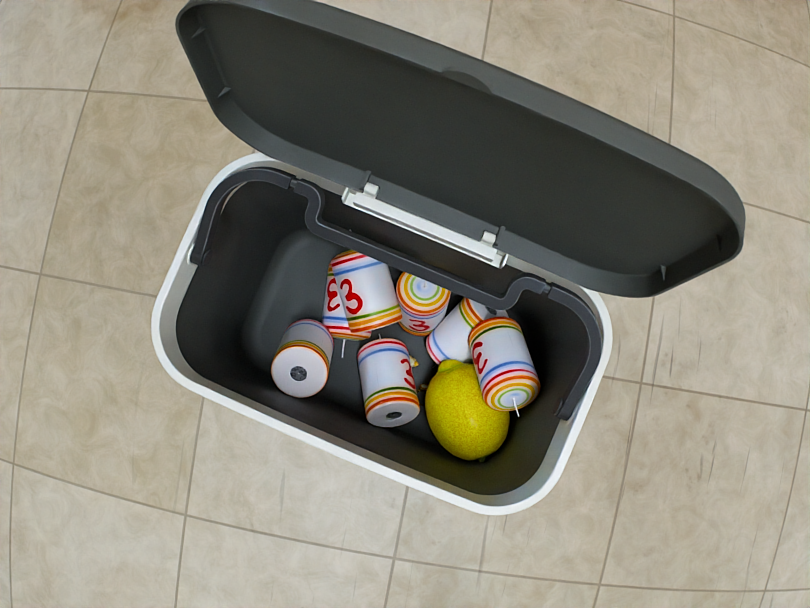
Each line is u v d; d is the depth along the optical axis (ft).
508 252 1.359
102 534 2.081
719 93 2.219
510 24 2.228
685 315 2.155
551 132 0.908
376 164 1.302
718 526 2.101
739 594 2.081
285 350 1.754
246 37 0.978
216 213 1.364
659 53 2.227
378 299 1.833
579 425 1.344
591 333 1.306
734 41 2.238
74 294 2.142
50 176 2.173
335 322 1.973
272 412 1.405
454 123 1.005
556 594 2.081
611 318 2.152
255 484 2.102
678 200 0.928
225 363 1.785
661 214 0.995
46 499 2.087
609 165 0.925
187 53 1.003
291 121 1.254
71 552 2.073
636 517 2.103
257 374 1.941
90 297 2.142
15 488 2.087
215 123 2.190
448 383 1.843
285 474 2.105
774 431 2.127
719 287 2.164
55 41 2.216
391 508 2.100
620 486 2.111
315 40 0.915
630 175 0.925
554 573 2.087
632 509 2.105
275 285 2.140
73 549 2.074
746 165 2.199
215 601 2.069
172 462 2.104
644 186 0.937
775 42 2.243
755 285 2.166
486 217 1.338
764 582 2.084
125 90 2.199
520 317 2.101
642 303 2.157
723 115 2.212
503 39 2.223
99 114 2.192
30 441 2.102
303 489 2.102
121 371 2.124
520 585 2.083
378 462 1.347
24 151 2.181
